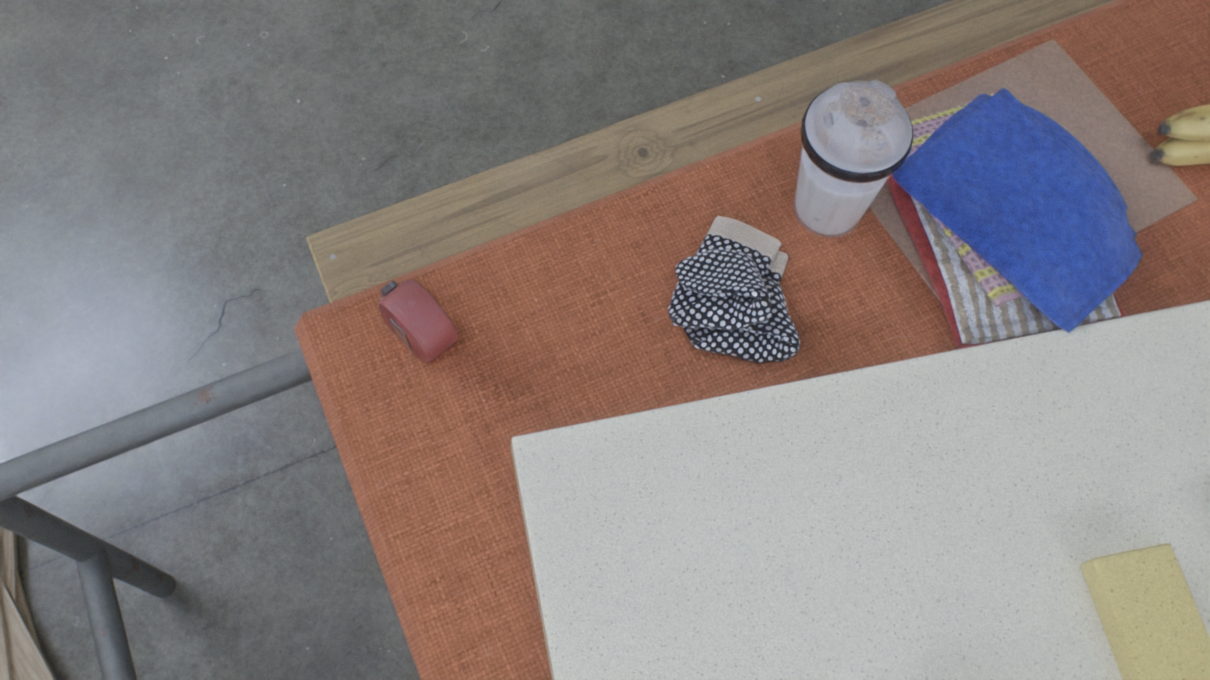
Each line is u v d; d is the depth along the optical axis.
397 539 0.879
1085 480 0.864
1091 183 0.964
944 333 0.961
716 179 1.030
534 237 1.002
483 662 0.838
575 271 0.987
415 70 2.175
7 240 2.002
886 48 1.143
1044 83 1.077
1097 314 0.950
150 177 2.063
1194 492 0.860
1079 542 0.842
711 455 0.872
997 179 0.963
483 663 0.837
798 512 0.852
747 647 0.807
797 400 0.893
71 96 2.145
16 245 1.997
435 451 0.912
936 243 0.959
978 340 0.939
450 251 1.035
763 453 0.873
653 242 1.000
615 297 0.975
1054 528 0.847
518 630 0.848
